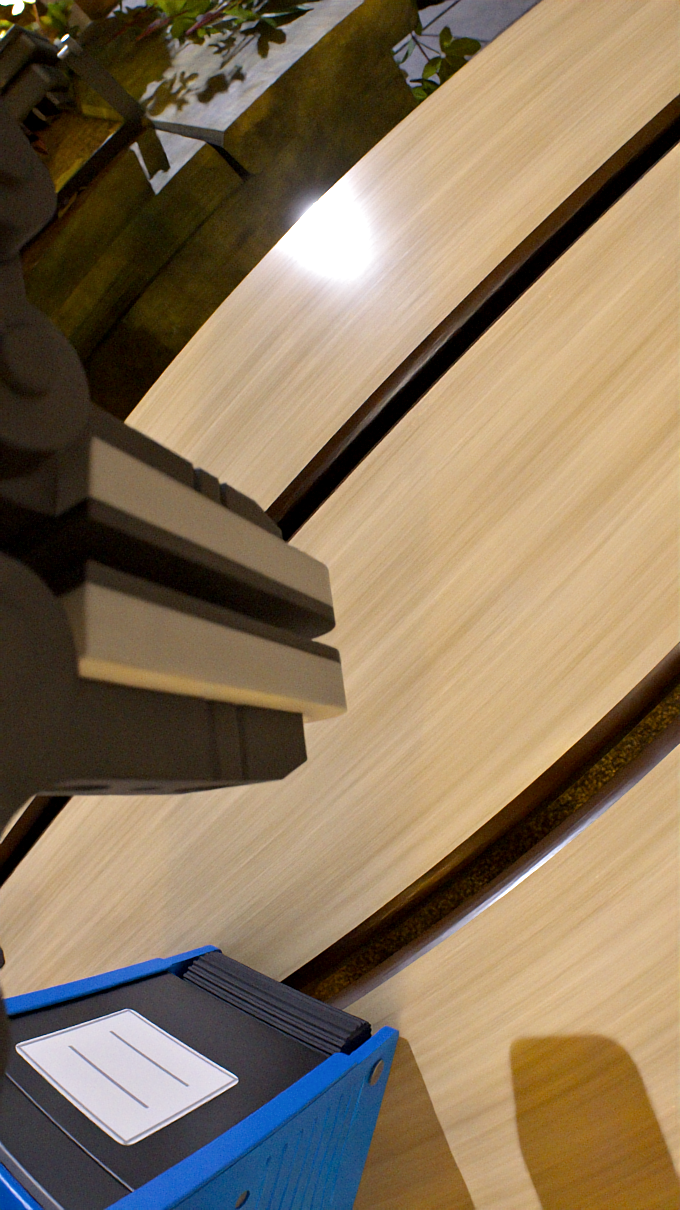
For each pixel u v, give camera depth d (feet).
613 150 0.359
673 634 0.295
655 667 0.298
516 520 0.352
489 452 0.369
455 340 0.415
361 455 0.453
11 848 0.562
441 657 0.360
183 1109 0.212
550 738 0.319
